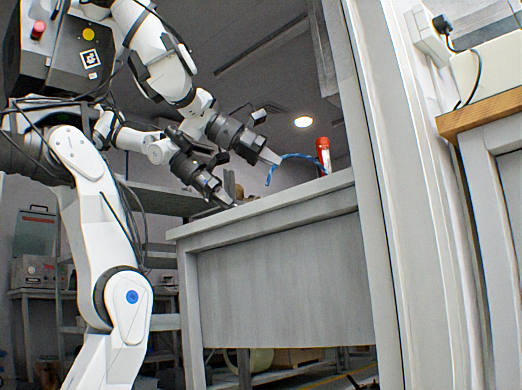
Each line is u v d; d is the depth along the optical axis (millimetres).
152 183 4732
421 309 489
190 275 1124
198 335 1087
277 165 1142
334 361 3090
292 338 886
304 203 866
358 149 590
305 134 5879
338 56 638
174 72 891
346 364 3221
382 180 543
